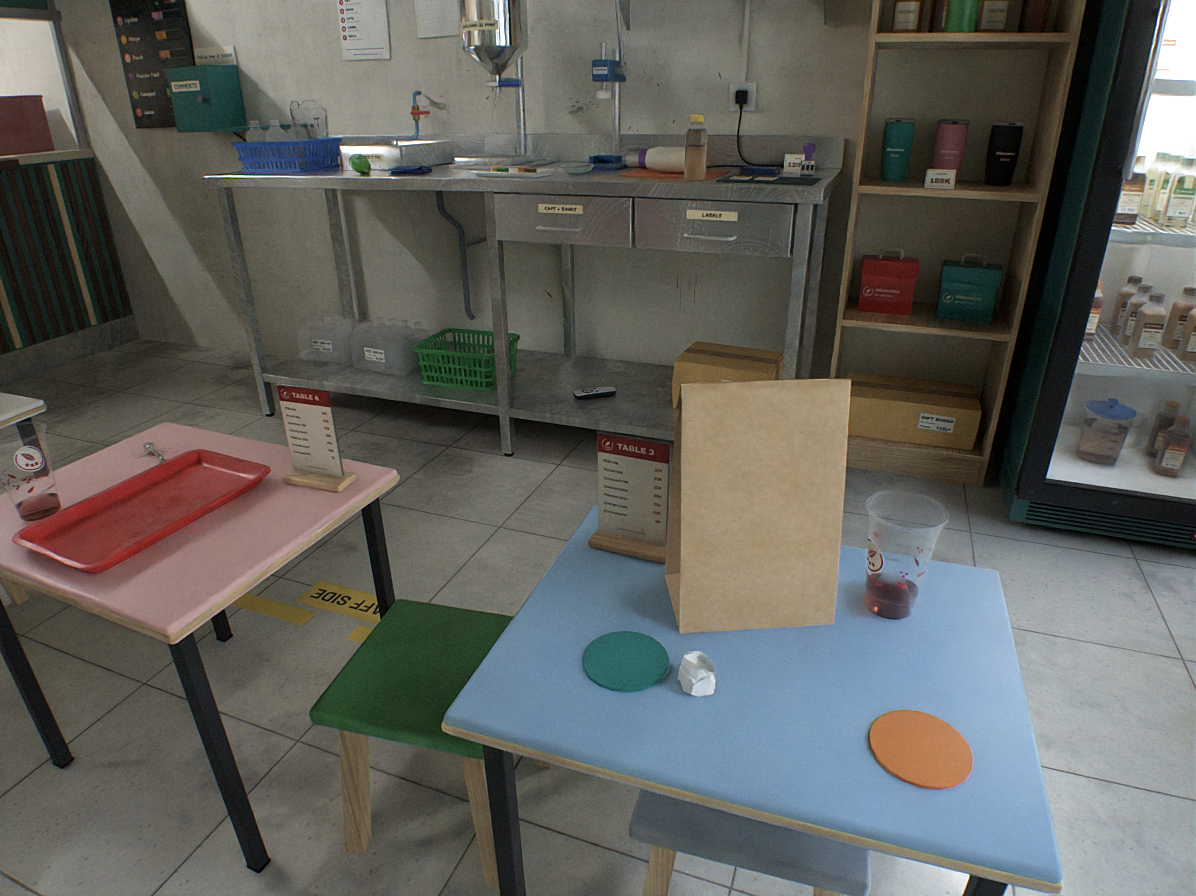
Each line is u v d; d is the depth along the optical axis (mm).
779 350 2539
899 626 842
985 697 738
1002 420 2228
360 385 2529
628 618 864
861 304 2185
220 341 3488
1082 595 1690
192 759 1290
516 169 2126
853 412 2243
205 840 1143
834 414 781
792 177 1929
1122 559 1818
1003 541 1906
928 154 2123
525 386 2499
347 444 2499
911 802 628
